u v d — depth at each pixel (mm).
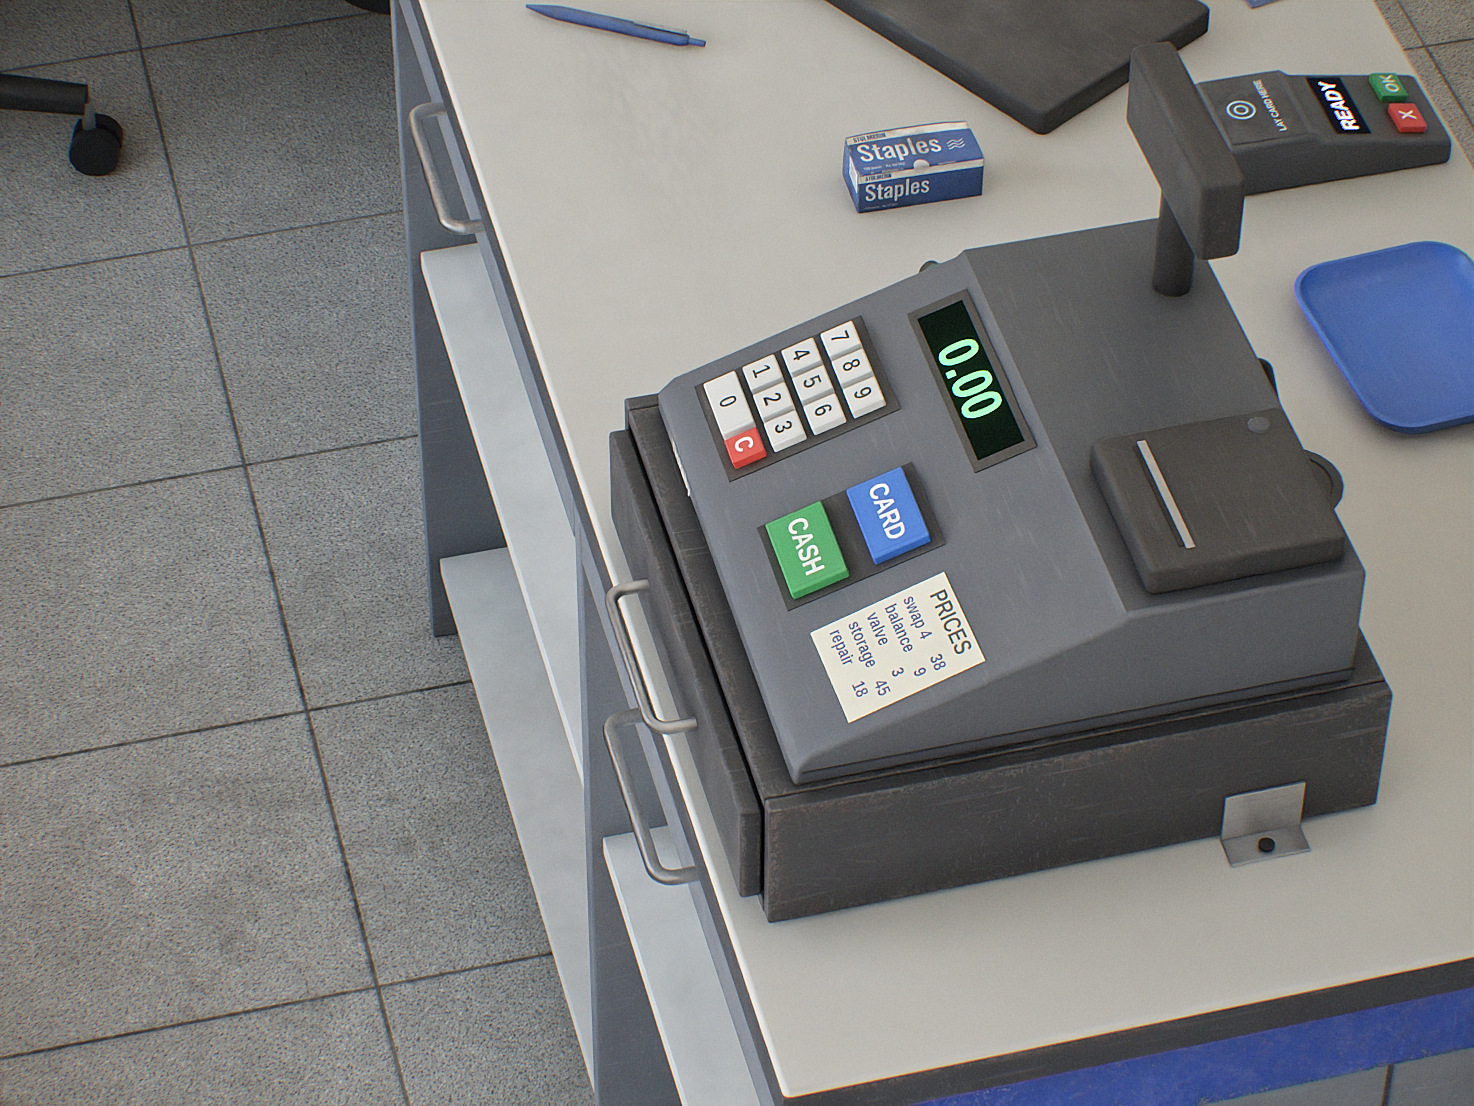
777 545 2583
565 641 3367
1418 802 2624
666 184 3041
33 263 4394
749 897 2570
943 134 3026
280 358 4291
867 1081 2475
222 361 4288
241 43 4653
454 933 3759
